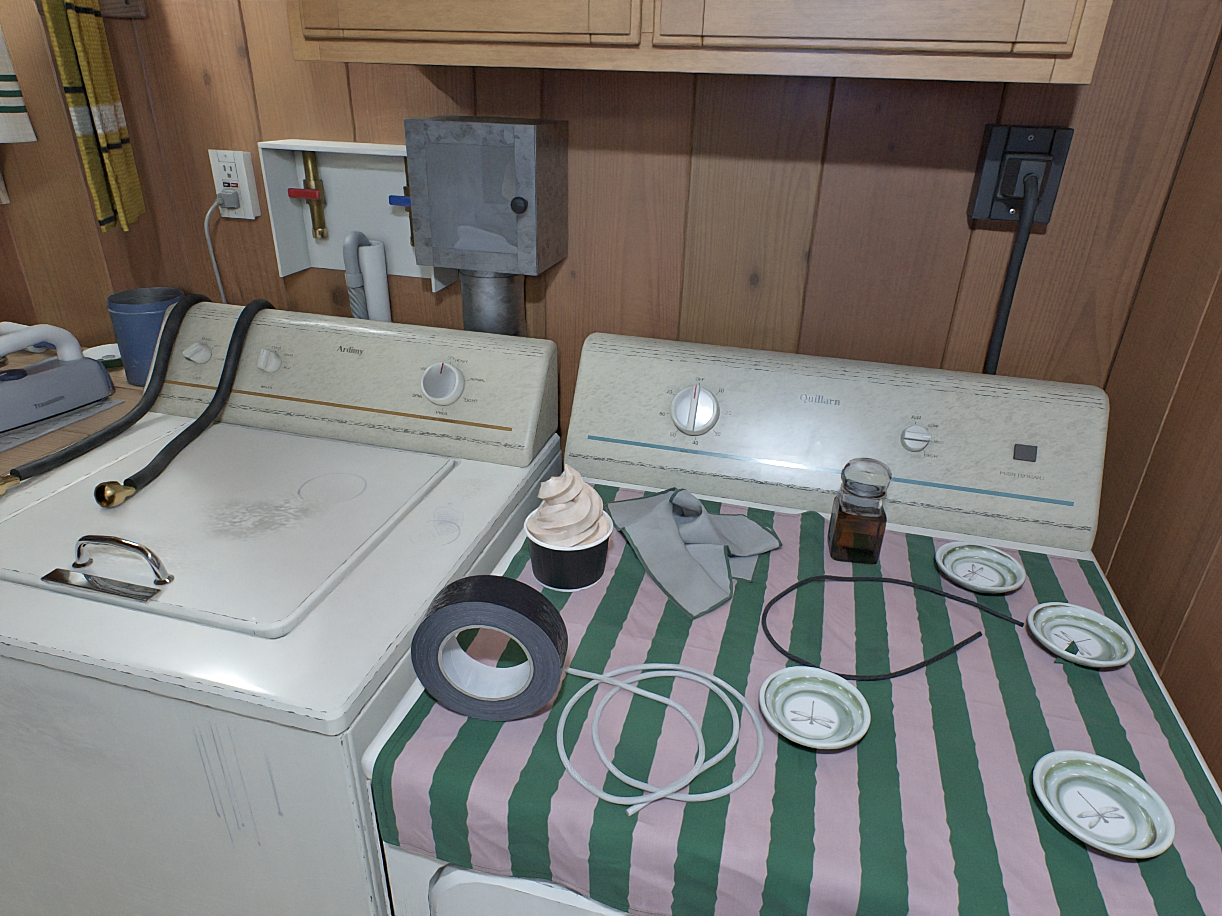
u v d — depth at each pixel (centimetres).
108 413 133.3
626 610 82.5
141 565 86.8
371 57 93.3
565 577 83.8
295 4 92.9
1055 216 108.2
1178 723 70.0
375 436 116.6
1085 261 109.6
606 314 131.4
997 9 74.1
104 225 108.2
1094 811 60.0
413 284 138.5
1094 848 58.1
